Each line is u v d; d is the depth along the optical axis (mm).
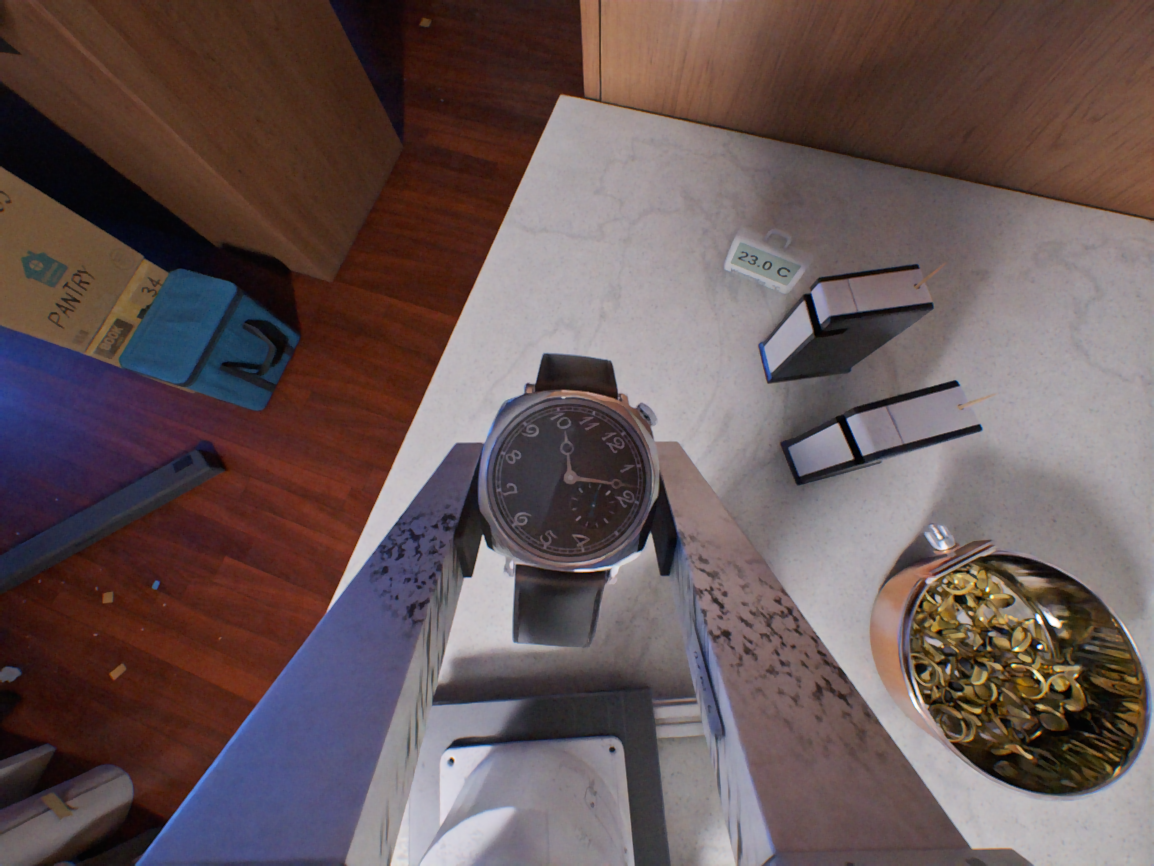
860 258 394
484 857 212
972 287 381
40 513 1356
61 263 1024
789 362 331
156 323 1166
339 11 1831
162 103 915
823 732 50
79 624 1264
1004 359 364
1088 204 396
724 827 295
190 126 974
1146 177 362
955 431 249
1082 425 347
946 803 291
